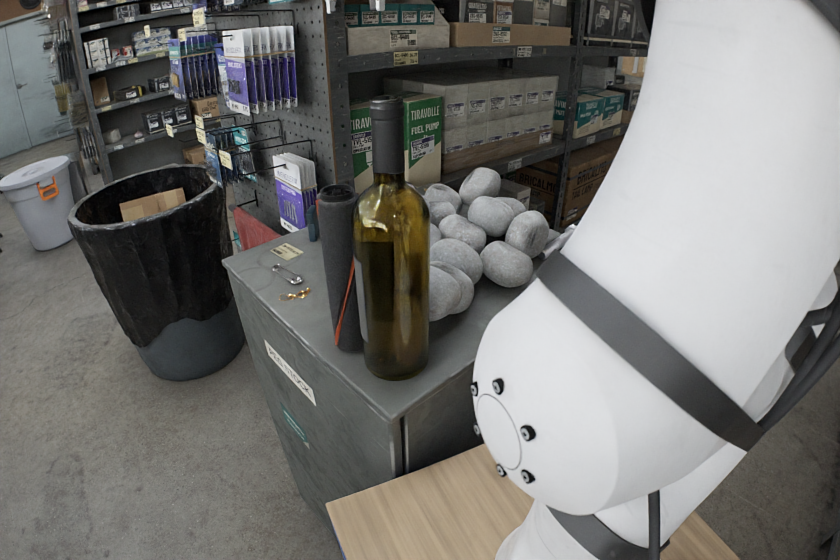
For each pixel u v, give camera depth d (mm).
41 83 5193
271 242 780
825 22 86
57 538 992
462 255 621
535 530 321
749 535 1011
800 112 103
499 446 170
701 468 232
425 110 943
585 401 141
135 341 1469
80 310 1959
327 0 543
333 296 495
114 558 980
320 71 741
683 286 135
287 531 1115
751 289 125
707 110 125
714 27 114
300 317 599
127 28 2572
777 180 115
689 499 233
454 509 476
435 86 1019
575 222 1691
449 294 514
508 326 174
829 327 147
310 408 675
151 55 2566
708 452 153
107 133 2702
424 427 520
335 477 749
